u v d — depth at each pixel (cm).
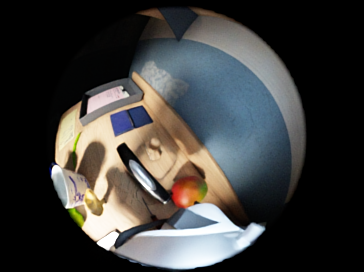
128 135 25.1
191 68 16.4
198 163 27.1
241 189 18.3
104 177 14.7
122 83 35.1
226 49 6.8
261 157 11.5
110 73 76.7
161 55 19.2
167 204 18.8
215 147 22.4
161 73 24.2
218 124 19.1
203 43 8.9
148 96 32.2
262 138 10.6
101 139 19.4
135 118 29.3
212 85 15.5
